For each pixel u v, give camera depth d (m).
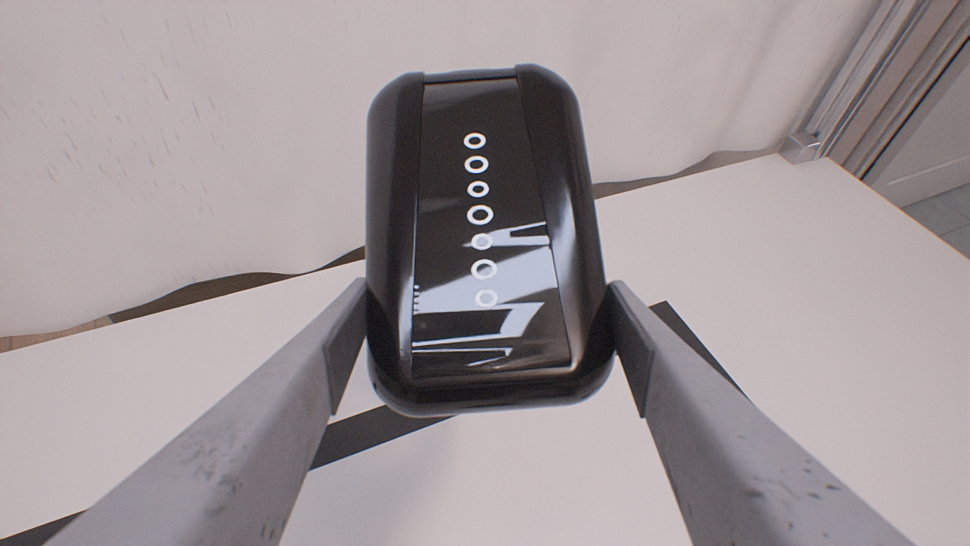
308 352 0.109
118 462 0.449
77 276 0.499
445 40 0.492
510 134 0.155
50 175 0.426
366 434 0.485
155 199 0.493
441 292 0.140
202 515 0.068
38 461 0.444
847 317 0.635
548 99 0.158
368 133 0.162
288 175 0.508
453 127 0.156
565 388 0.135
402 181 0.149
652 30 0.610
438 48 0.494
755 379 0.563
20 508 0.419
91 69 0.396
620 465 0.486
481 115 0.157
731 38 0.649
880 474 0.503
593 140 0.695
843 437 0.526
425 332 0.137
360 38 0.469
